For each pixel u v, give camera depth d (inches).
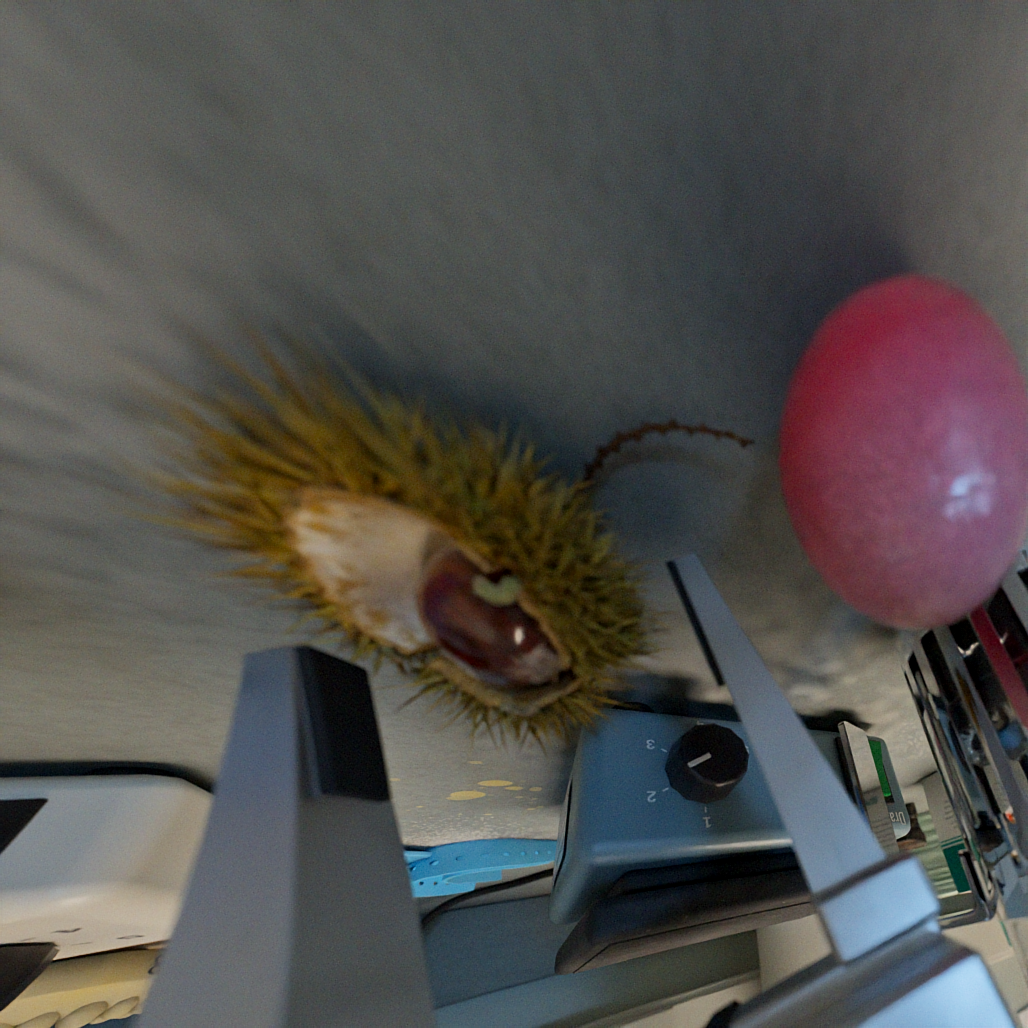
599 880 5.70
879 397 2.17
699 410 3.40
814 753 3.19
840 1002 2.71
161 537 3.67
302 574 3.19
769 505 4.20
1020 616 4.18
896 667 7.44
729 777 5.69
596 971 16.92
